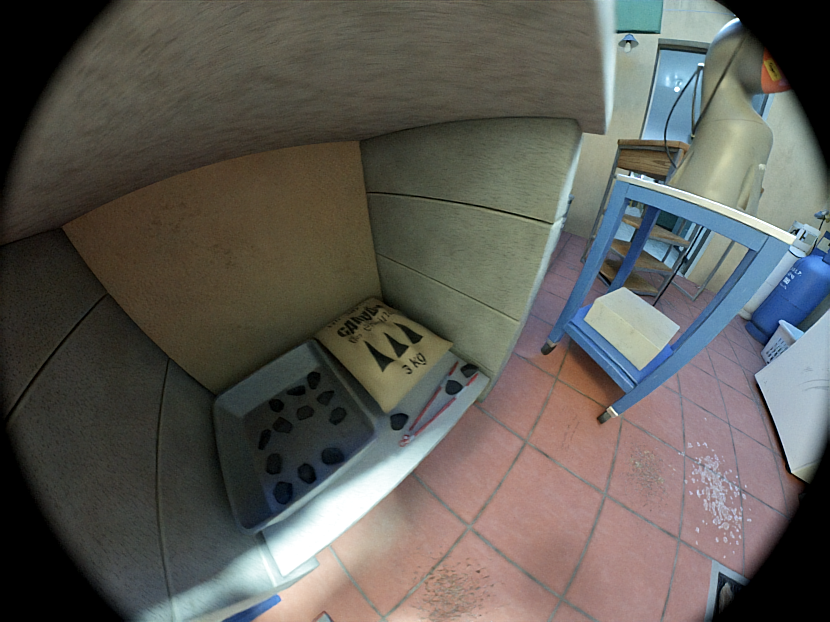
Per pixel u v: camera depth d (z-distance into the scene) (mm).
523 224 282
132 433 135
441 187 355
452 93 145
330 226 513
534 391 645
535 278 311
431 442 405
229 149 205
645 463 370
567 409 573
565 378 668
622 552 220
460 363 574
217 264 343
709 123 151
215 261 337
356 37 58
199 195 264
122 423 127
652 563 169
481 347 496
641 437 434
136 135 60
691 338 254
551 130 186
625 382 424
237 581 116
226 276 368
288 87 94
